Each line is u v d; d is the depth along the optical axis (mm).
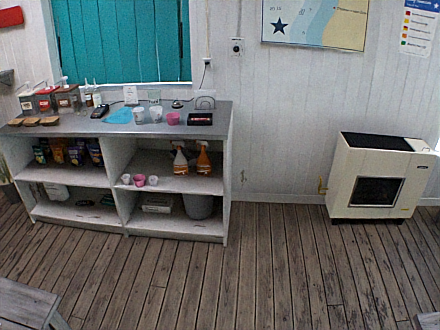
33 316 772
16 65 1979
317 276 1804
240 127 2137
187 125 1654
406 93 1815
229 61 1872
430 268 1726
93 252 1989
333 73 1829
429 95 1787
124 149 2026
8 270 1750
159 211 2195
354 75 1813
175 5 1793
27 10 1719
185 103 1983
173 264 1926
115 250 2023
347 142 1889
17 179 1951
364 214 2101
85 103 2087
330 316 1531
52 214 2158
